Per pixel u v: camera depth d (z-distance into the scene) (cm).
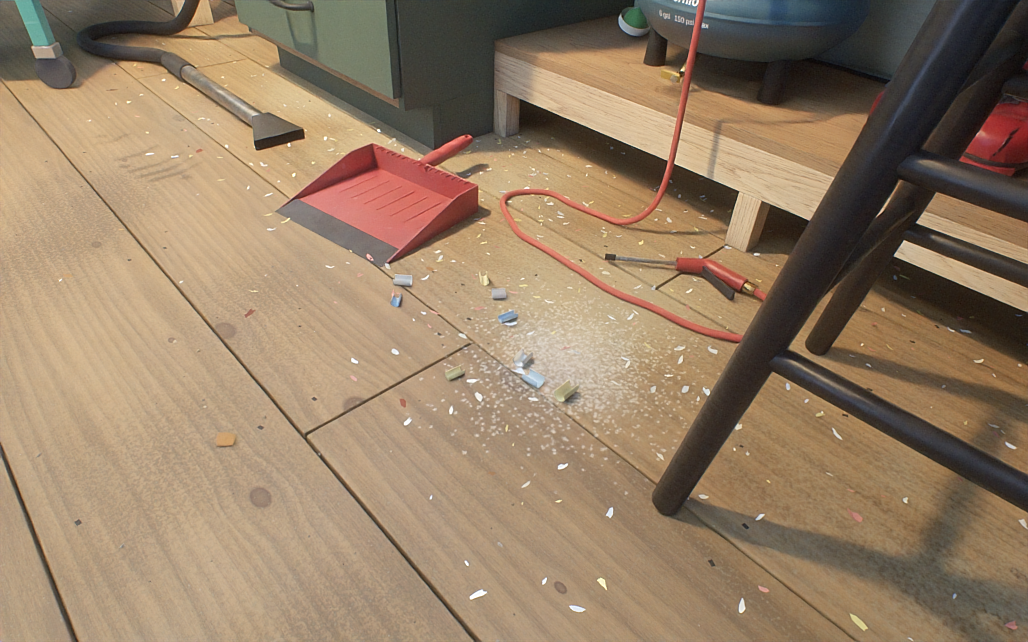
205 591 52.2
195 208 100.5
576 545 56.8
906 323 84.7
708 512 60.2
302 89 144.4
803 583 55.0
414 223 98.9
